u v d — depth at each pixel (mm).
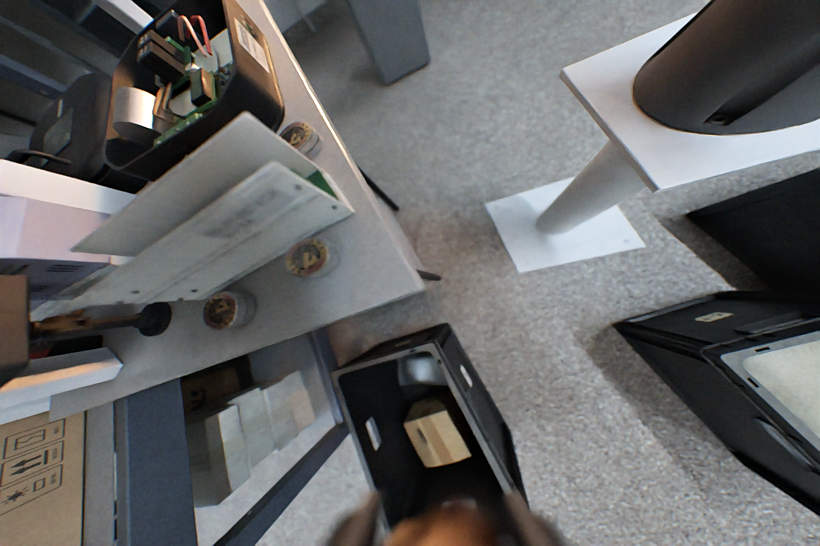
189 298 188
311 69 1422
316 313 161
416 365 716
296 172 159
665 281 655
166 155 200
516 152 881
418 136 1047
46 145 293
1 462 255
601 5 899
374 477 504
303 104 217
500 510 452
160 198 142
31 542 245
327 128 198
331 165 187
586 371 669
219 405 487
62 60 1268
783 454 402
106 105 275
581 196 478
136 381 207
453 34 1112
